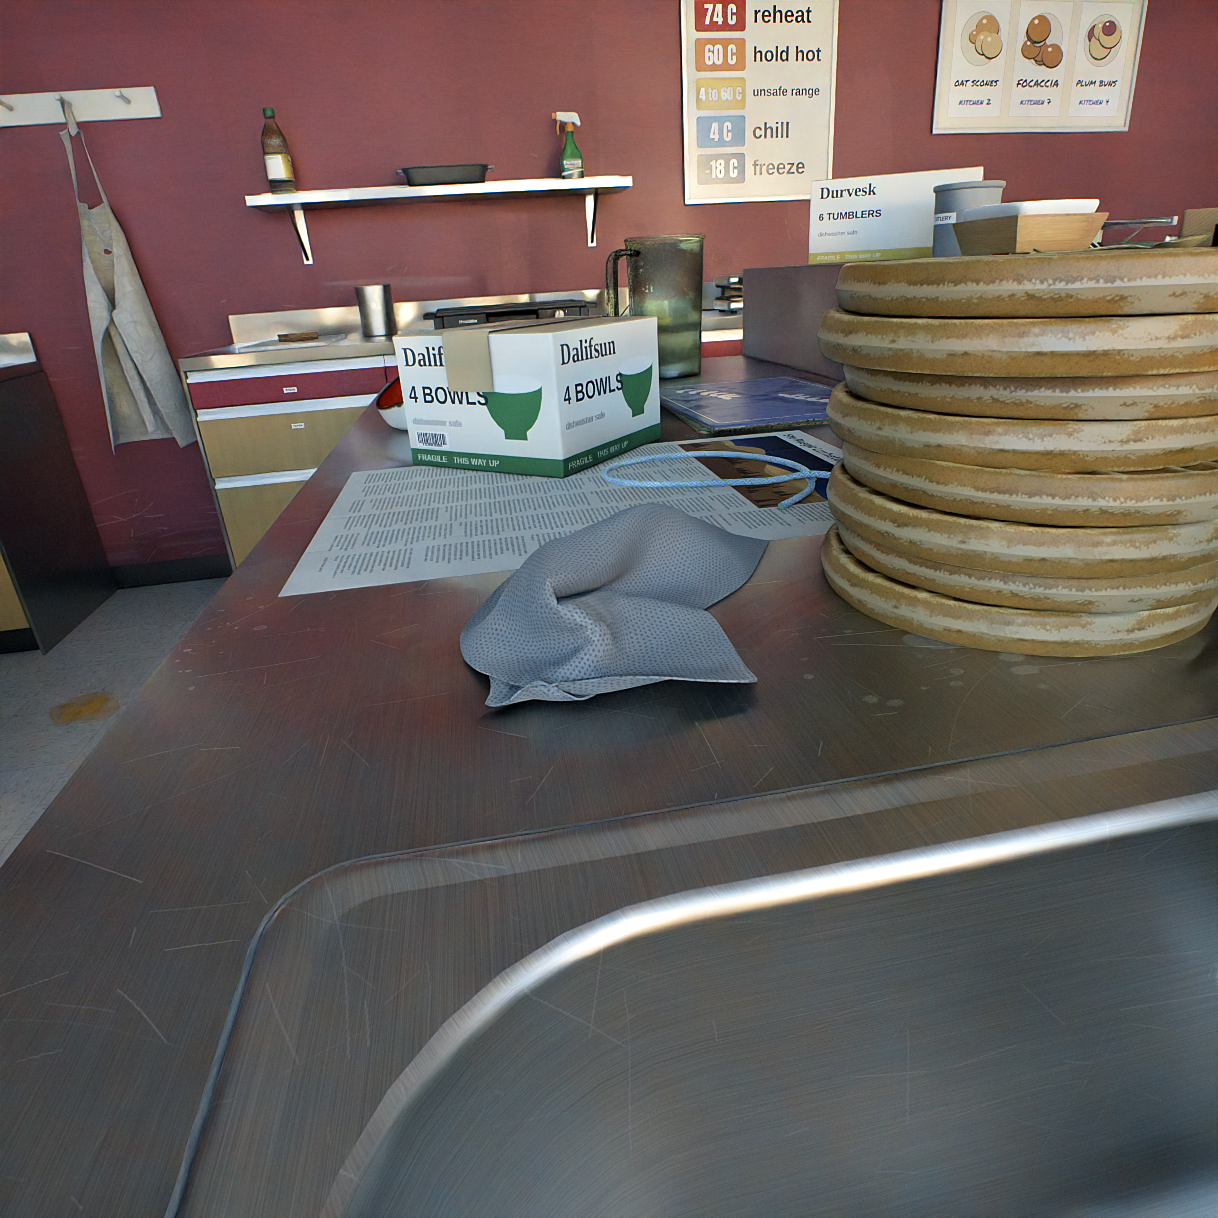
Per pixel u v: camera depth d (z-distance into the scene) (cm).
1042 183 312.9
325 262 278.5
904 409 31.2
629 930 19.1
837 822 21.8
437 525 51.3
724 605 36.6
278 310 281.9
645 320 67.3
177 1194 13.4
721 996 20.5
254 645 35.4
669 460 64.9
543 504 54.5
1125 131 308.7
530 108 270.9
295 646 35.1
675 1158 22.3
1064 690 27.8
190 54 247.0
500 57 263.1
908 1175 24.8
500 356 59.3
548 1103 18.9
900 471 31.2
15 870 21.9
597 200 272.1
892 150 297.8
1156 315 24.5
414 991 17.3
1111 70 298.8
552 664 29.9
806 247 306.6
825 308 103.8
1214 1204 26.9
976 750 24.8
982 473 28.5
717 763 25.0
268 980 17.5
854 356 30.2
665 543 38.9
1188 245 62.4
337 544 48.7
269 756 26.8
